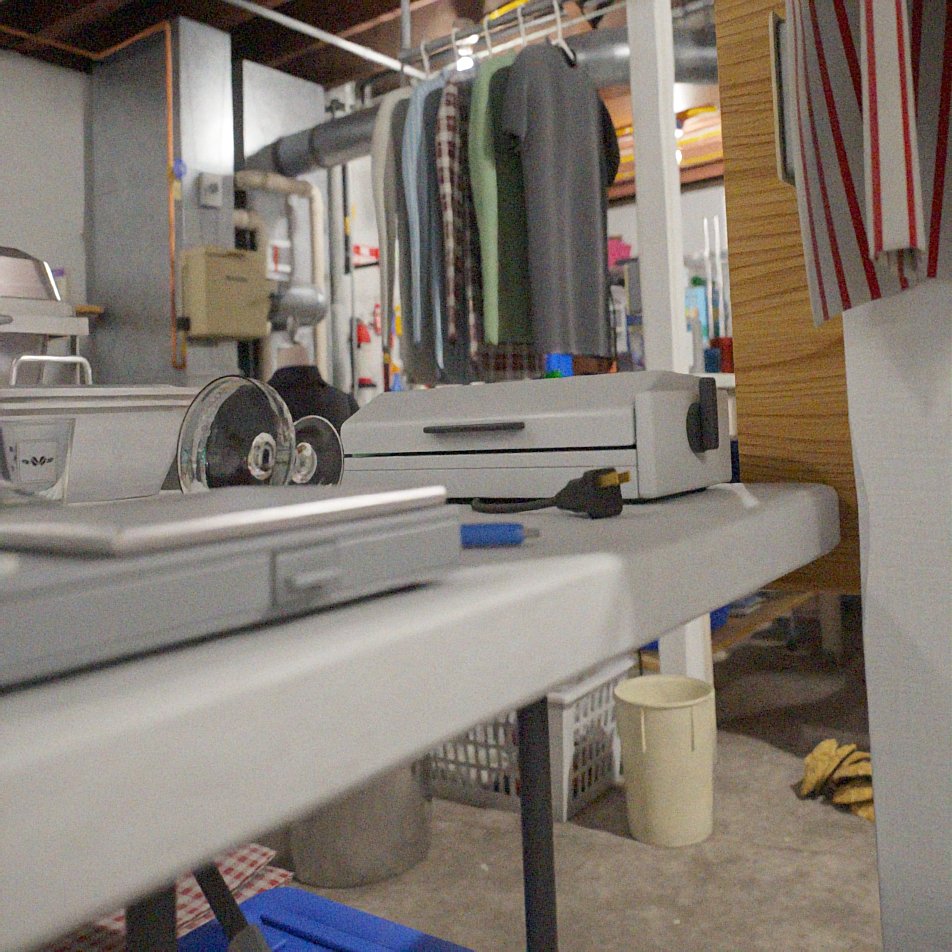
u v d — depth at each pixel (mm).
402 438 833
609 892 1944
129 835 245
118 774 244
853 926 1765
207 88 3910
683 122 5817
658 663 2632
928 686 635
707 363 2711
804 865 2009
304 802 294
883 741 651
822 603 3565
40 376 1406
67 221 4148
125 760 246
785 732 2833
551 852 726
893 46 554
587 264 2554
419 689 341
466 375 2693
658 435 699
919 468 642
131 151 3993
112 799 242
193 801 261
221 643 312
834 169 659
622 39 3440
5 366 1358
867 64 570
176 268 3789
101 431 1106
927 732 635
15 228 3956
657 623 497
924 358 641
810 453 823
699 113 5756
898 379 651
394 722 329
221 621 310
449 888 2001
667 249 2469
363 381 4849
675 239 2506
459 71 2552
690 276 6876
